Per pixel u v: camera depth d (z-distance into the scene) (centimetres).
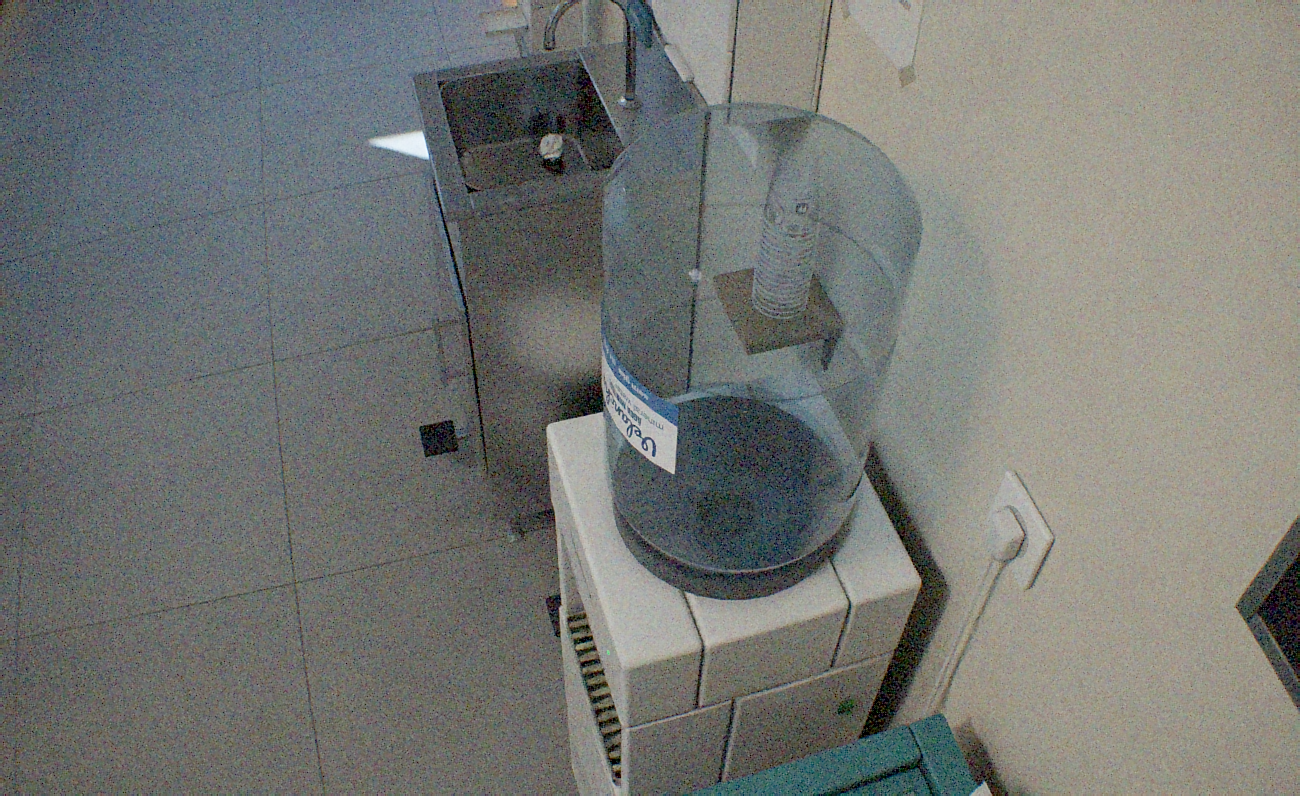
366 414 253.5
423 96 186.9
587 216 174.3
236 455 243.4
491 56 362.7
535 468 214.1
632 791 126.9
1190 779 79.8
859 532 115.4
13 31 383.3
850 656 118.3
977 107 94.8
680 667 107.3
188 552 224.7
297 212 303.5
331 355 265.9
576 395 203.0
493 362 190.4
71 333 268.2
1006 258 95.6
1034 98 85.9
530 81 196.4
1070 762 98.7
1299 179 59.4
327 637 213.1
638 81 191.7
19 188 311.3
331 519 232.8
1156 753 84.3
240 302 277.8
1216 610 74.6
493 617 218.4
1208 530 74.4
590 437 123.0
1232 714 73.8
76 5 395.5
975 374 105.3
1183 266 72.3
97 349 264.6
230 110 339.3
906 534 128.2
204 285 281.9
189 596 217.2
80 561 220.9
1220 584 73.8
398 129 332.1
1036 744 105.0
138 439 245.1
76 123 335.6
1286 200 60.9
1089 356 86.0
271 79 352.1
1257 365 66.6
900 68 106.6
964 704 120.3
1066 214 85.2
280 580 221.5
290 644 211.4
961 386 108.5
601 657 117.6
